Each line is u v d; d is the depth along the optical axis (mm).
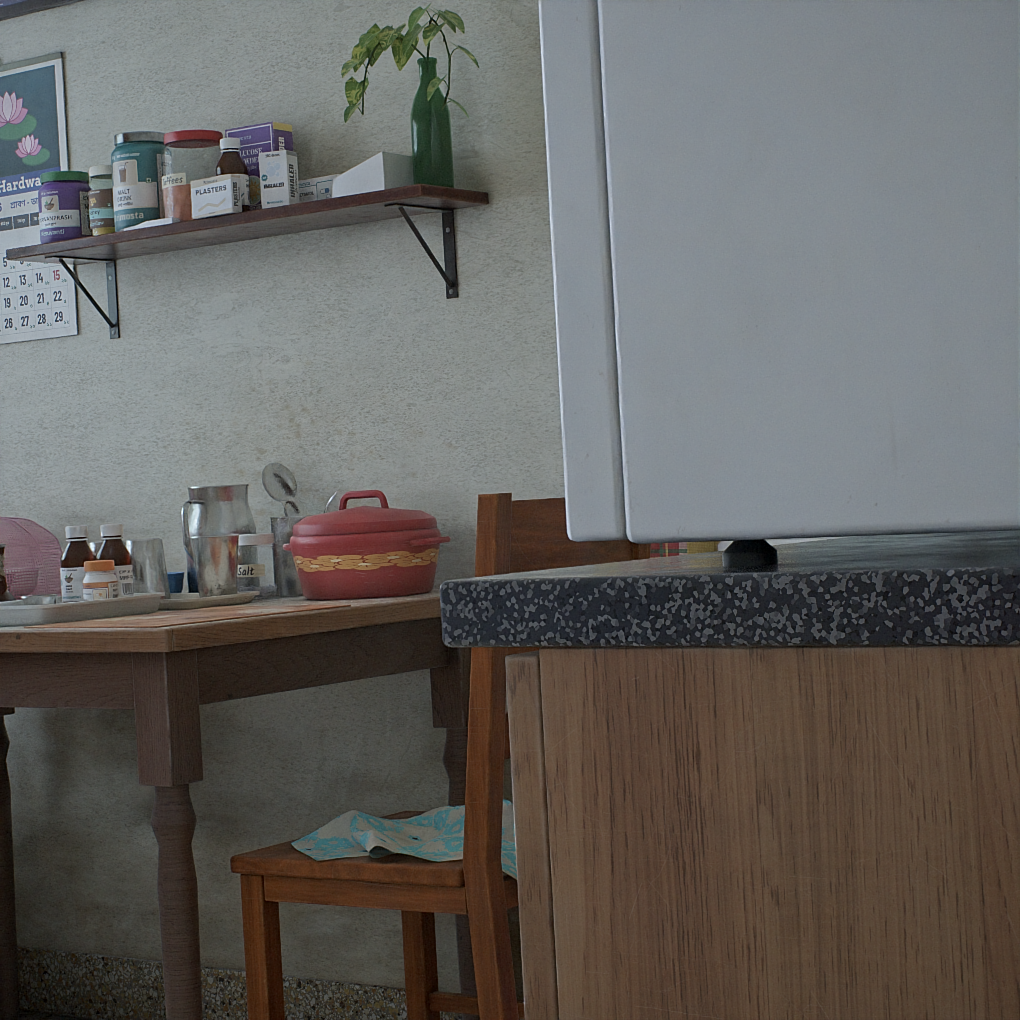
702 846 916
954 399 870
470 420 3438
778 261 912
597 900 948
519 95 3360
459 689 3323
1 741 3957
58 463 3978
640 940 936
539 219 3348
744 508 926
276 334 3663
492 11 3382
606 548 2901
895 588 855
